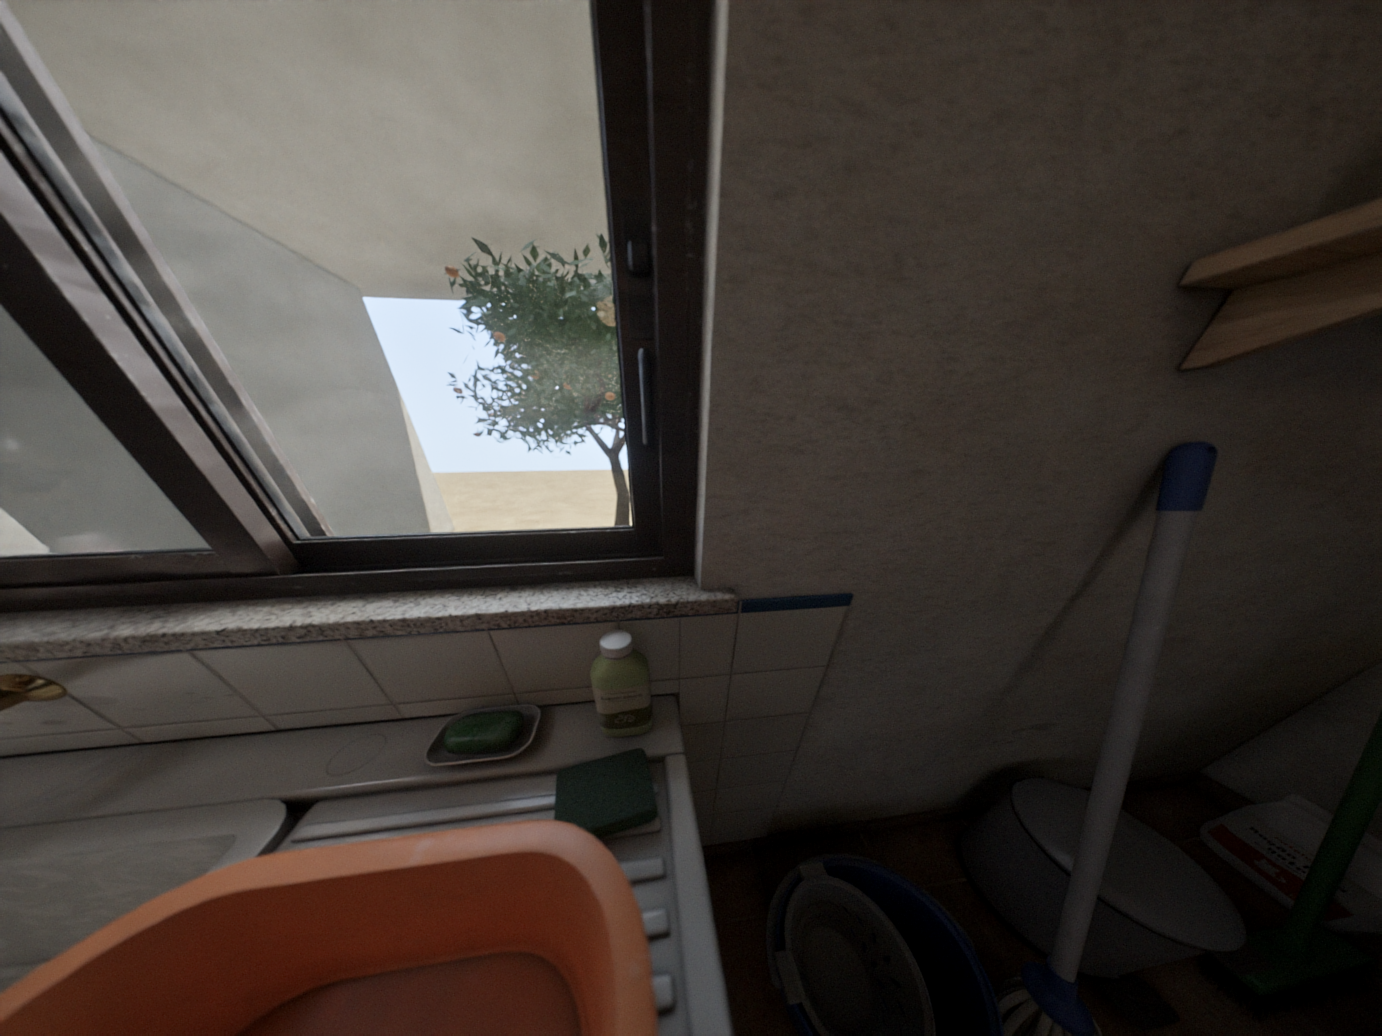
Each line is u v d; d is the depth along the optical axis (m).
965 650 0.467
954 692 0.522
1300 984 0.527
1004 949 0.612
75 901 0.300
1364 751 0.484
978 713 0.568
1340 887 0.609
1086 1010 0.446
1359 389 0.319
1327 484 0.381
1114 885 0.500
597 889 0.176
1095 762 0.756
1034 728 0.625
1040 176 0.209
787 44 0.170
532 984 0.200
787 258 0.215
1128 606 0.458
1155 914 0.470
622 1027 0.134
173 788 0.317
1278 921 0.645
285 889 0.180
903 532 0.344
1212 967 0.575
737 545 0.328
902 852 0.758
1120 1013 0.543
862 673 0.466
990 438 0.300
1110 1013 0.543
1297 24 0.188
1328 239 0.195
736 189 0.196
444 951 0.211
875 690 0.493
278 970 0.193
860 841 0.780
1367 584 0.502
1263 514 0.394
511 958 0.210
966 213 0.214
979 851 0.689
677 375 0.275
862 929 0.542
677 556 0.369
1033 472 0.324
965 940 0.506
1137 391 0.293
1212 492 0.366
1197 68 0.192
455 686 0.378
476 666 0.366
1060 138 0.201
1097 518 0.366
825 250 0.215
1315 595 0.500
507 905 0.205
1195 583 0.449
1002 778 0.739
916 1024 0.434
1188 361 0.279
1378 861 0.591
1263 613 0.509
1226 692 0.643
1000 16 0.173
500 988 0.199
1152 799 0.865
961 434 0.294
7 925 0.305
